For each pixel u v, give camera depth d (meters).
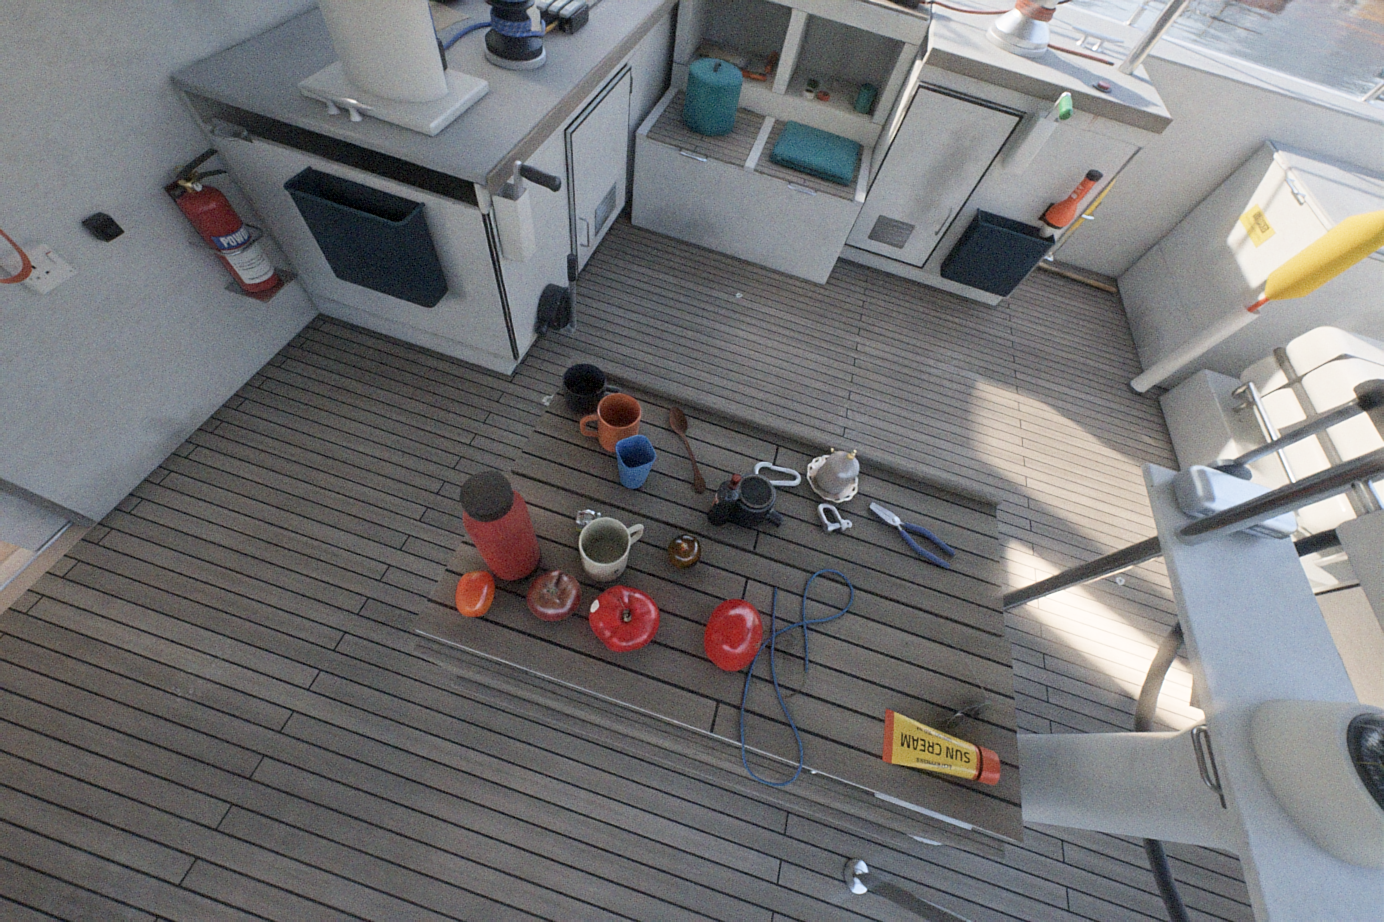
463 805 1.242
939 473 1.998
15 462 1.240
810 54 2.498
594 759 1.332
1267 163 2.229
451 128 1.337
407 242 1.367
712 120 2.181
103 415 1.386
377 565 1.509
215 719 1.261
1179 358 2.227
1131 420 2.321
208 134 1.396
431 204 1.370
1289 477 1.758
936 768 0.749
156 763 1.201
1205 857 1.419
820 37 2.433
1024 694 1.587
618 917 1.176
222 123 1.345
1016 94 1.873
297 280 1.832
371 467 1.668
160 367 1.486
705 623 0.833
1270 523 0.727
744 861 1.265
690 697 0.771
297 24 1.505
